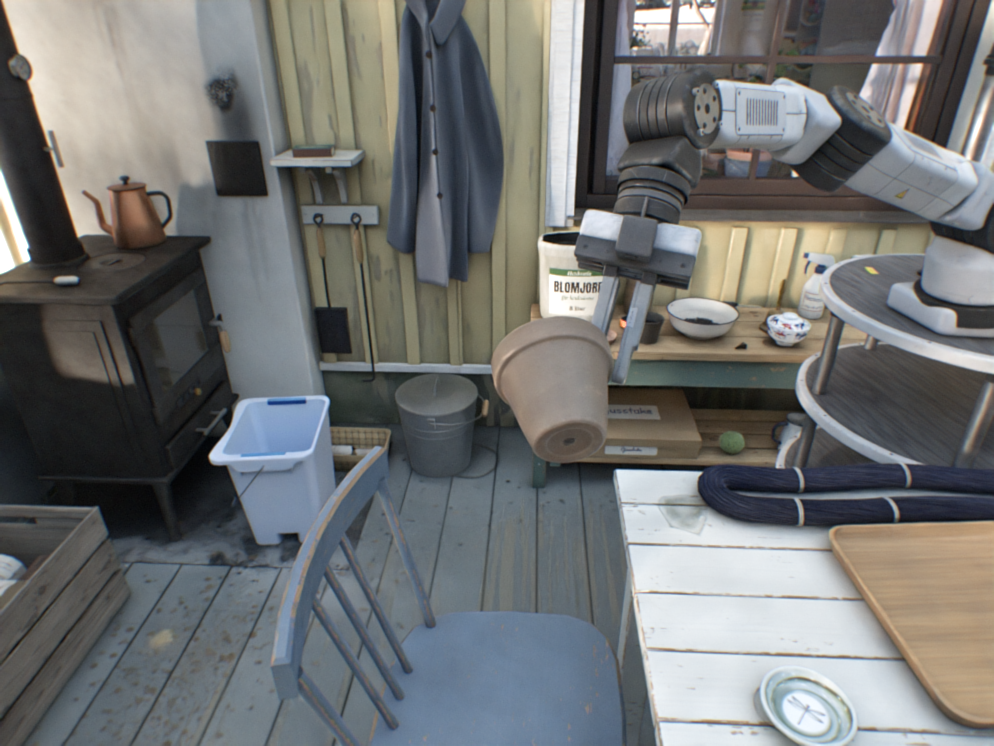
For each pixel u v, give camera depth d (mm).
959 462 1124
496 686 1018
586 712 979
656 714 710
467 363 2365
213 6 1751
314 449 1783
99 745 1393
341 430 2339
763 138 717
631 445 2065
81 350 1664
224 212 2019
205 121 1893
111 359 1676
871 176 881
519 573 1826
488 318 2276
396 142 1934
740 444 2069
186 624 1673
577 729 956
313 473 1814
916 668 735
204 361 2040
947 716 698
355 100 1958
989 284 1033
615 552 1897
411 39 1785
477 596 1753
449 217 1983
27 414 1776
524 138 1986
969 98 1914
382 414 2487
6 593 1428
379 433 2336
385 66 1895
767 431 2223
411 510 2063
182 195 2000
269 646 1614
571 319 573
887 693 729
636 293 611
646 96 622
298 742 1398
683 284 628
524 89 1921
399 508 2072
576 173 2105
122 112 1893
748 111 680
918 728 693
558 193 2038
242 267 2103
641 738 1404
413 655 1068
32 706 1408
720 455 2100
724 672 754
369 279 2216
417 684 1021
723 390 2365
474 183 1978
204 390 2070
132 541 1940
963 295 1058
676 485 1058
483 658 1063
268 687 1514
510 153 2008
